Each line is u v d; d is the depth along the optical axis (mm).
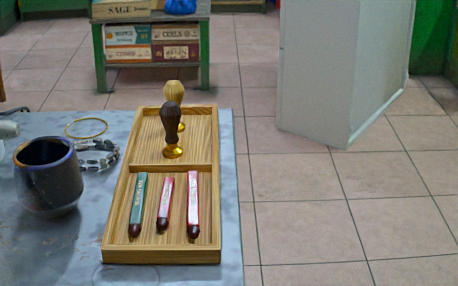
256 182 2086
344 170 2164
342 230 1829
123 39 2736
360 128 2421
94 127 724
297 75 2286
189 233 510
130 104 2678
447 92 2858
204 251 487
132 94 2782
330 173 2144
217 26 3788
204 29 2664
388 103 2656
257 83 2912
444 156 2260
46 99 2732
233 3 4019
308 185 2070
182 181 603
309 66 2233
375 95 2487
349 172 2151
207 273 483
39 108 2639
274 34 3643
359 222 1867
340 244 1764
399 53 2640
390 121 2543
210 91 2817
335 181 2094
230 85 2886
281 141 2366
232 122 740
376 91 2484
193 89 2838
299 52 2234
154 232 524
